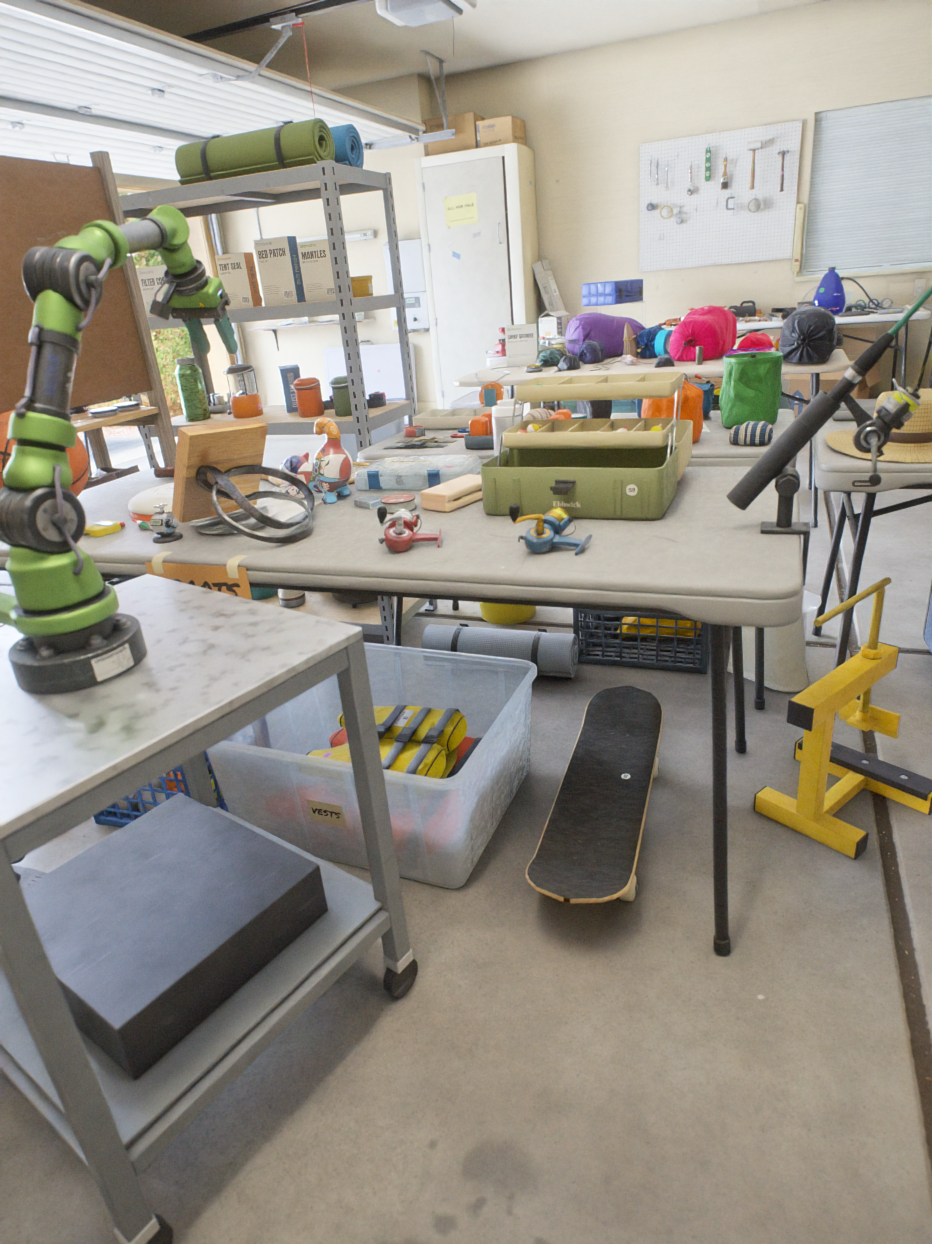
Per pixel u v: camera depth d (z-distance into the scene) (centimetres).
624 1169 110.0
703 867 163.6
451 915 157.1
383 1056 129.4
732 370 209.1
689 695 229.1
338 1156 115.0
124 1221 96.9
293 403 271.7
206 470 160.4
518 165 600.3
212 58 385.9
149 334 236.4
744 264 614.7
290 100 478.3
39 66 367.2
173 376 880.1
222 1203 110.4
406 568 131.0
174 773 179.2
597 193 631.3
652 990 136.8
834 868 160.1
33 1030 84.3
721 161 590.8
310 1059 130.1
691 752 202.3
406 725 188.5
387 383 719.3
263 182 223.5
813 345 322.9
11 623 106.1
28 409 96.9
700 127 588.9
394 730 187.0
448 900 161.0
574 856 155.6
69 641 102.4
